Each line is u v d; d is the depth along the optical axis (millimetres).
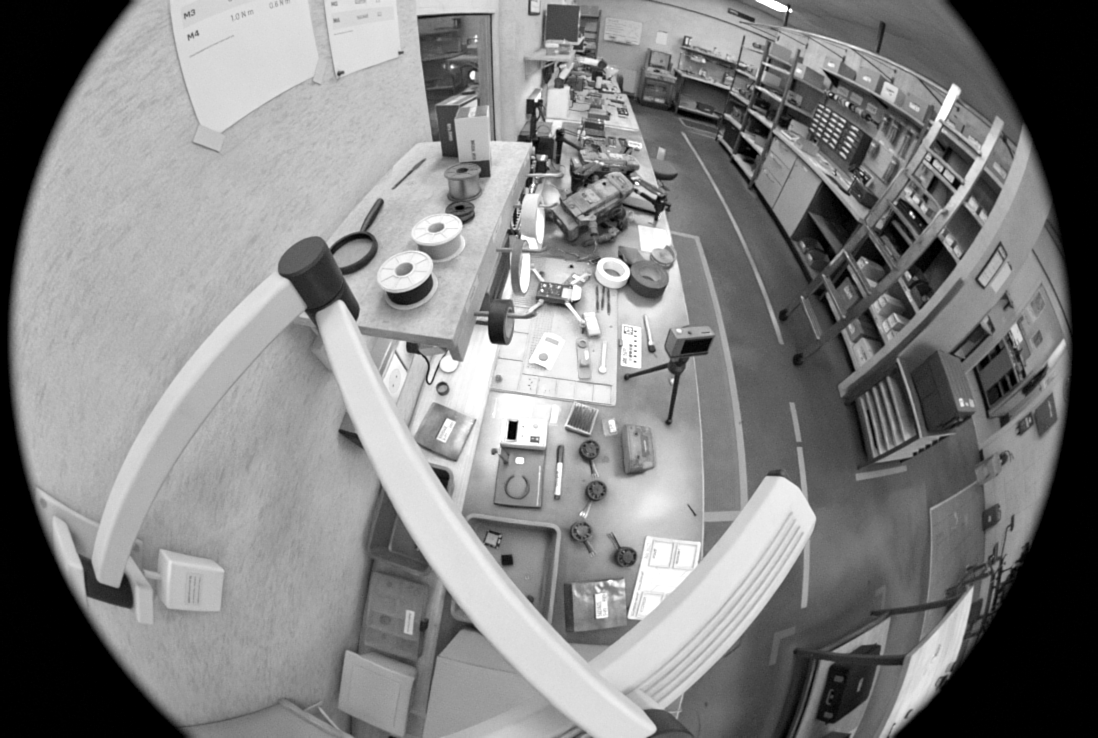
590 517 688
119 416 103
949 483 1071
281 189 294
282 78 217
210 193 189
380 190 485
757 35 3429
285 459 357
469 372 902
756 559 147
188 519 168
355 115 385
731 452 1509
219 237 219
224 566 199
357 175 444
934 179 901
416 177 506
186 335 193
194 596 120
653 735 57
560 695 74
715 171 3480
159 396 157
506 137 1546
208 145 163
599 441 798
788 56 2249
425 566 583
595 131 1976
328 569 426
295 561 342
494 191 472
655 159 2426
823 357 1879
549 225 1294
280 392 351
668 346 704
